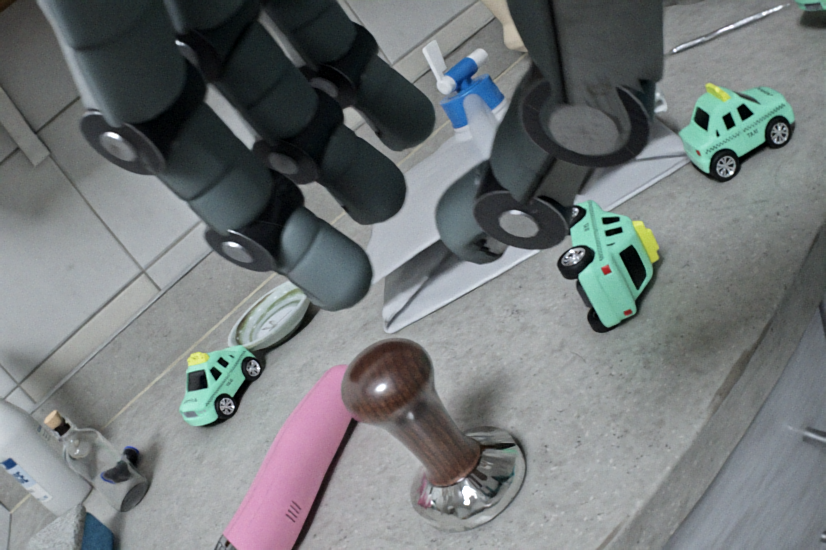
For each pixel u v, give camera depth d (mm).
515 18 73
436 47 621
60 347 704
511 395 349
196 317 745
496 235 112
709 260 325
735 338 270
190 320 742
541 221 104
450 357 417
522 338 385
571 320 368
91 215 708
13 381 684
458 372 398
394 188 125
